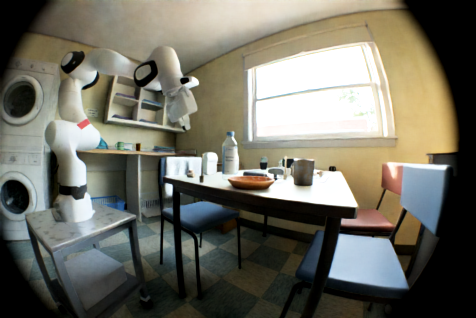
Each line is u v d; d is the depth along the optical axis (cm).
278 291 74.2
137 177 176.1
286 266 99.3
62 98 42.9
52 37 105.1
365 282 26.6
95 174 175.5
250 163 180.2
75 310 22.9
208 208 108.1
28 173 76.7
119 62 50.6
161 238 98.3
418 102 69.6
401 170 55.9
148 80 47.4
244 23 147.9
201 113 238.5
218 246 133.6
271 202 36.7
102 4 94.2
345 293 28.4
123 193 206.5
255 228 171.1
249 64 179.9
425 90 63.1
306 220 34.7
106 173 187.9
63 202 40.1
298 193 40.0
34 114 78.4
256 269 99.0
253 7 122.8
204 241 142.0
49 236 27.7
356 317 39.2
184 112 46.9
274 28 150.9
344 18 104.3
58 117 134.2
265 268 99.4
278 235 152.2
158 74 47.3
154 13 125.8
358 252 42.0
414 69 67.4
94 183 173.8
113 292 44.8
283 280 84.0
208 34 169.0
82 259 49.1
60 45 117.8
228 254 120.4
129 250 109.5
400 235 75.6
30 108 90.3
